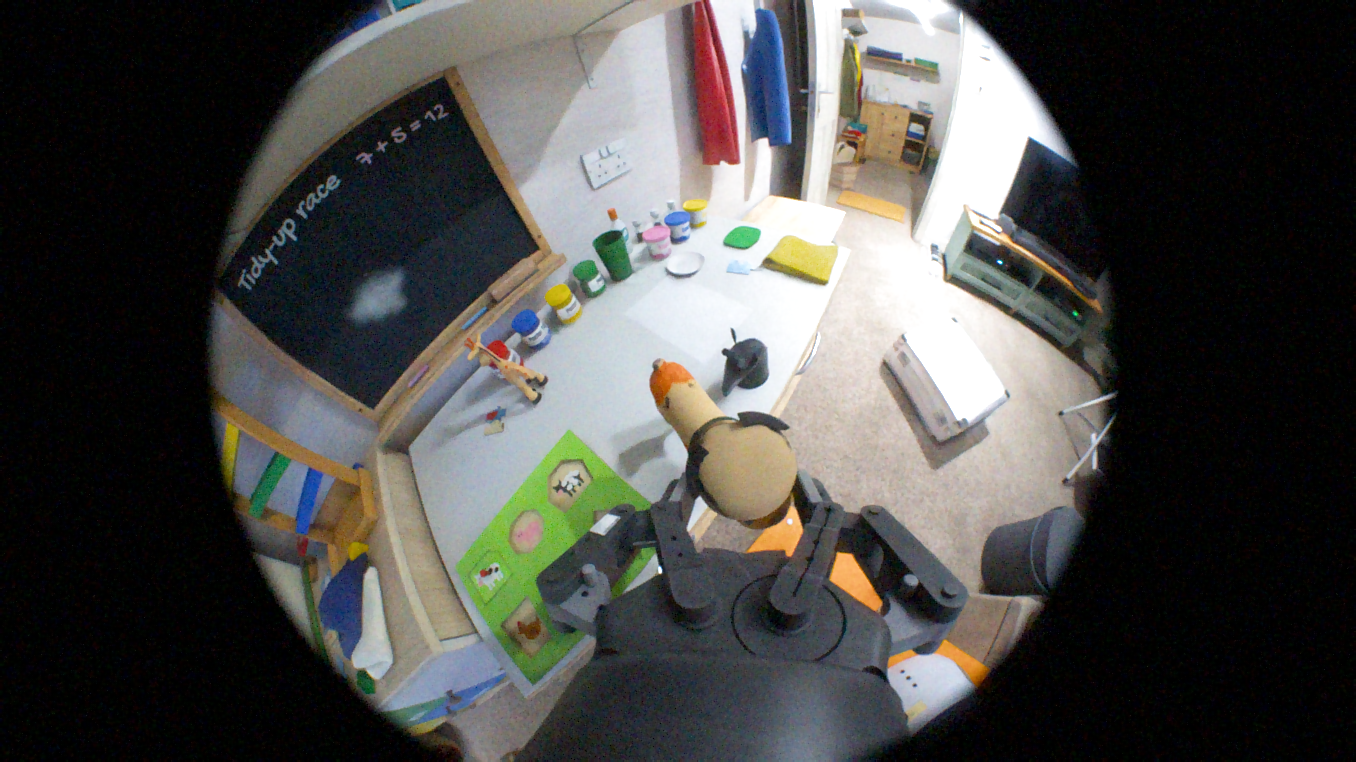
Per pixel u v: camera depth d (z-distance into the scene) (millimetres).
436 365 396
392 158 230
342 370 284
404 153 241
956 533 529
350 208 213
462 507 329
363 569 186
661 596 61
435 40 118
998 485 533
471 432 415
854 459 831
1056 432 456
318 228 181
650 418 362
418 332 390
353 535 211
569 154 471
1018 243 650
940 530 565
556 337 510
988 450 629
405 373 388
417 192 290
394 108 187
